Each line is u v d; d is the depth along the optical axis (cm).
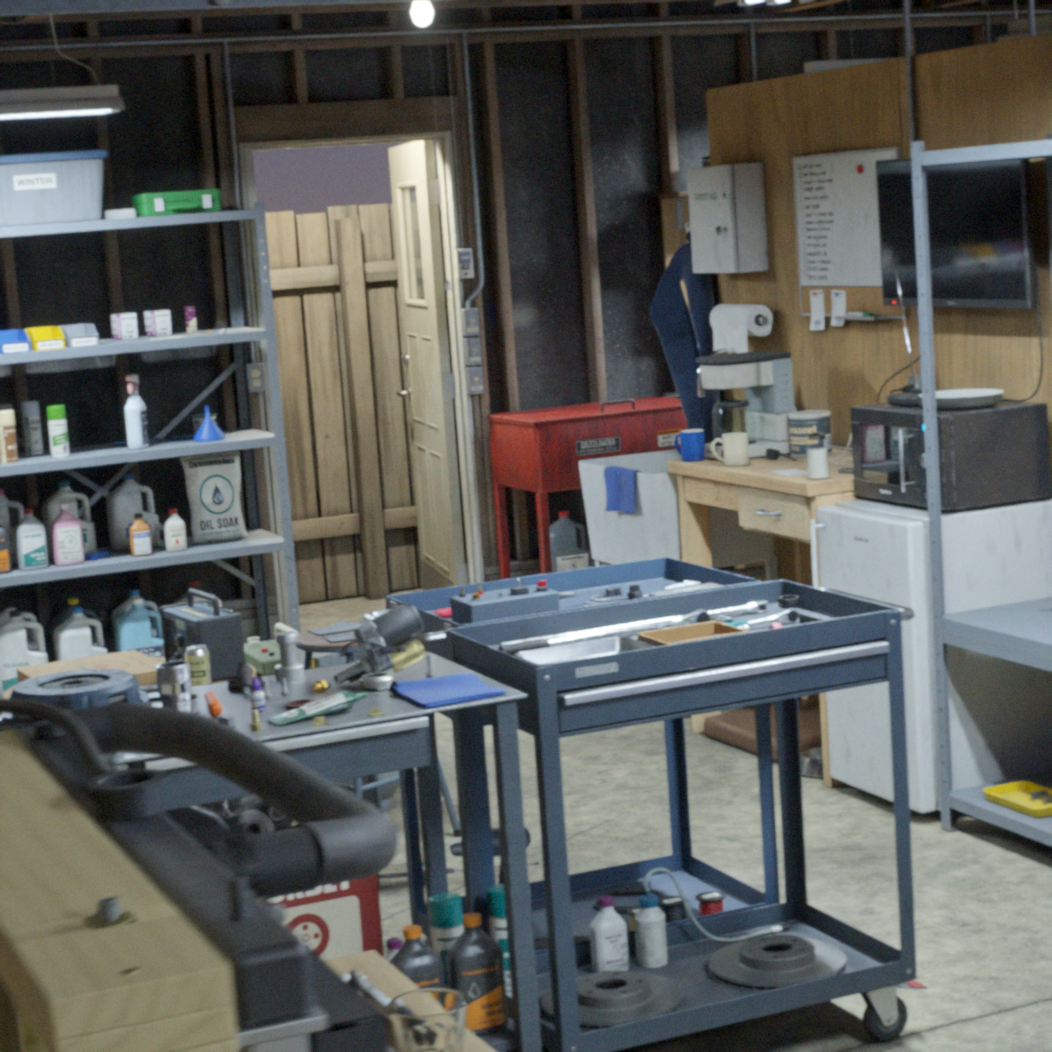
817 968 445.7
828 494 629.0
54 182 790.1
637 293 943.2
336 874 137.5
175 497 872.7
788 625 447.6
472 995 409.4
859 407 620.7
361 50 883.9
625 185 935.6
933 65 636.1
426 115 888.1
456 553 928.8
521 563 925.3
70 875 125.0
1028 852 564.6
